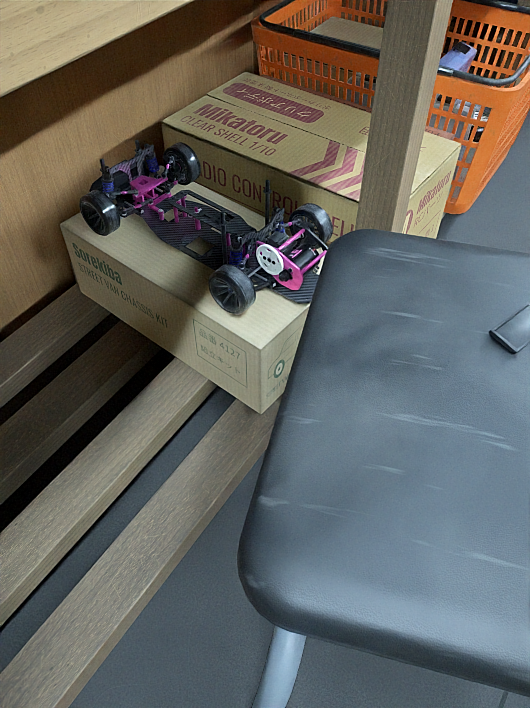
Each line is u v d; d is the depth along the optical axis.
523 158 1.480
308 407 0.433
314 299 0.518
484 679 0.338
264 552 0.363
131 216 0.919
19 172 0.946
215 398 0.995
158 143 1.198
